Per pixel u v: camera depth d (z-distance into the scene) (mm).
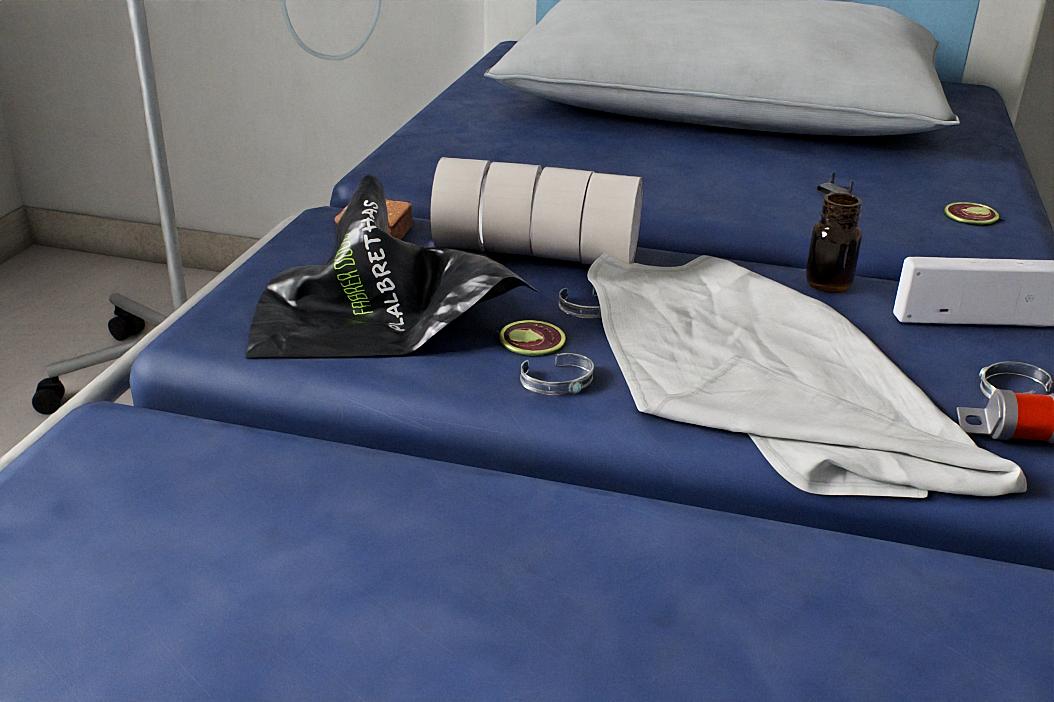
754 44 1438
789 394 912
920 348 994
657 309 1040
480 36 2188
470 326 1005
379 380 920
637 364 952
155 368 948
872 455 828
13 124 2577
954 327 1031
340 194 1318
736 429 858
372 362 944
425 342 954
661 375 937
